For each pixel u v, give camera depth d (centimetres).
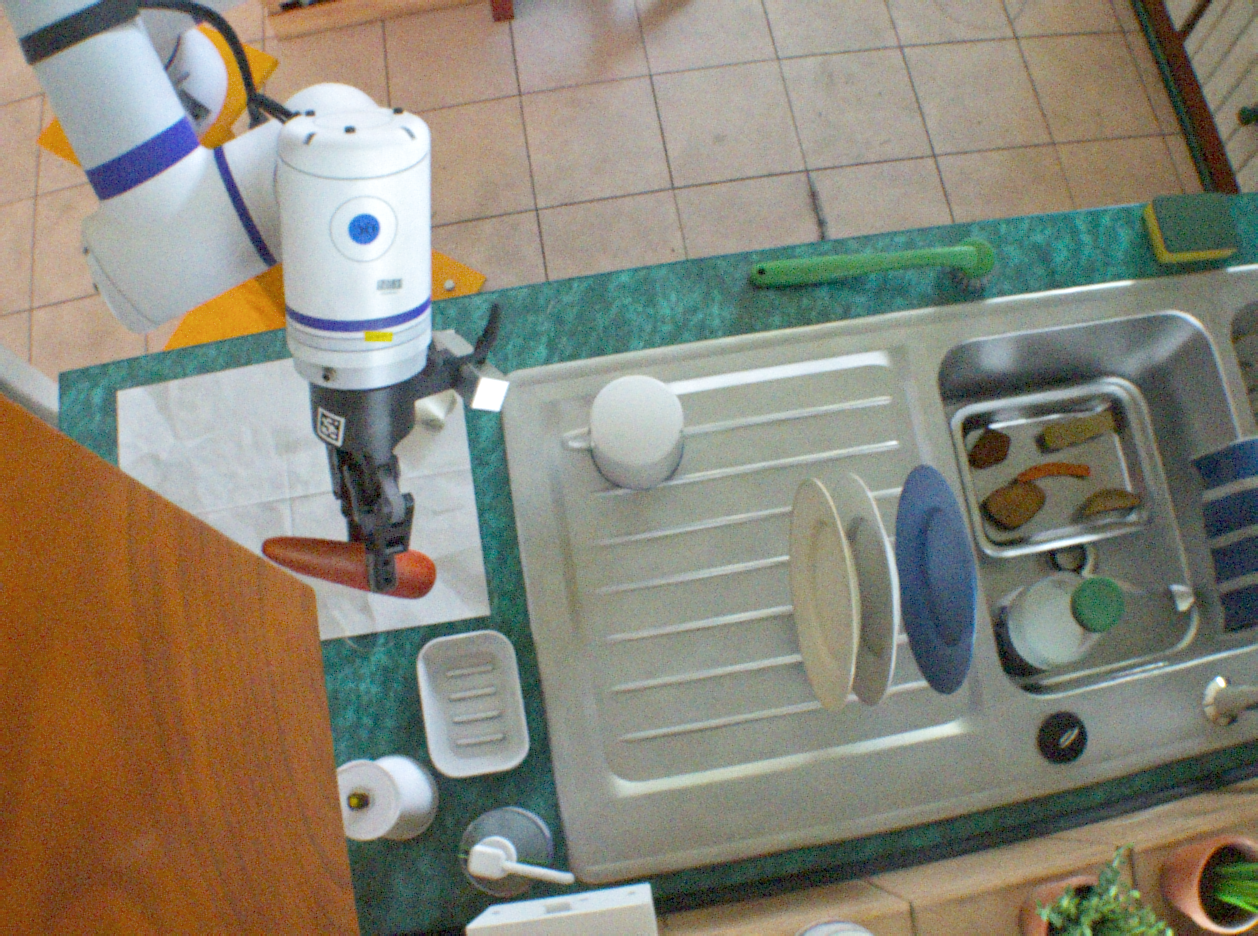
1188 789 98.5
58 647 19.2
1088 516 122.7
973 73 221.8
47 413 124.6
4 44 228.3
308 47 225.0
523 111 219.9
